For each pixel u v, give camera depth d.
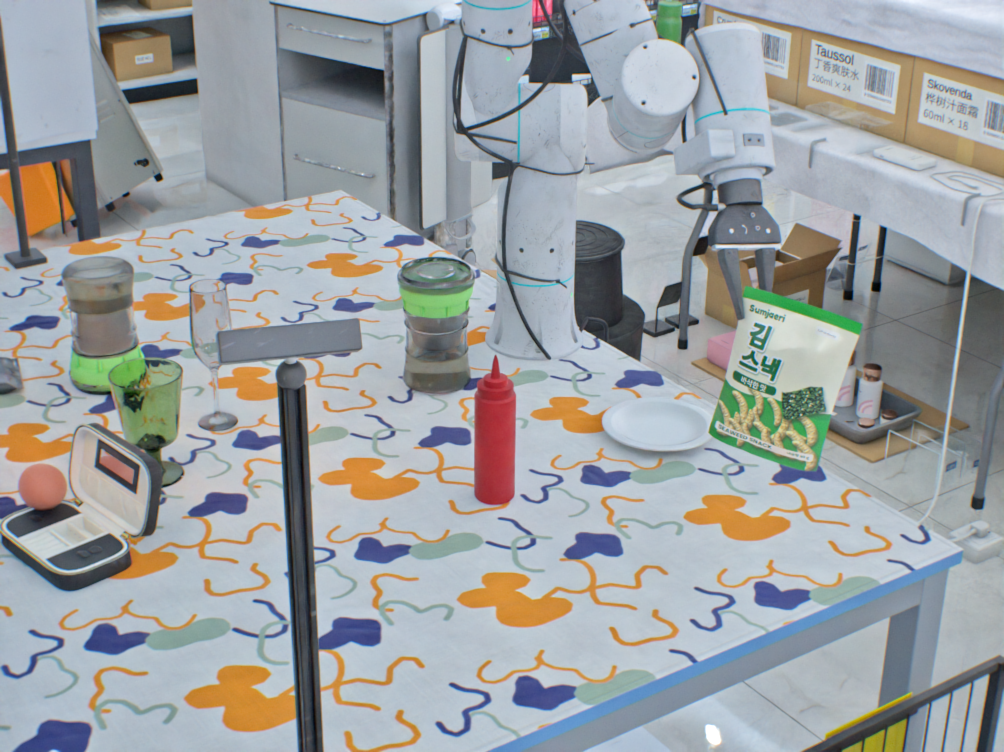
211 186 5.875
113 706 1.757
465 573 2.004
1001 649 3.326
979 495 3.822
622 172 6.073
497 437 2.108
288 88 4.846
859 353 4.631
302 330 1.403
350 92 4.821
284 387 1.420
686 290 4.561
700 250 4.677
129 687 1.788
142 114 6.679
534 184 2.465
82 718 1.737
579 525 2.111
